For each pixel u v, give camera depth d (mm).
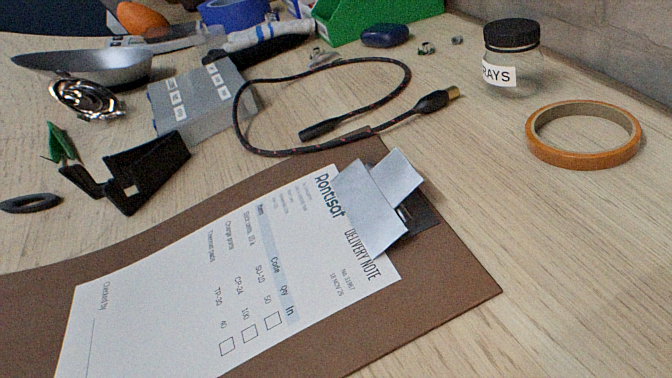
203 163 339
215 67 429
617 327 244
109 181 274
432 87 417
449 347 231
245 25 608
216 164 337
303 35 554
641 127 377
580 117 383
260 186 310
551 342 236
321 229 279
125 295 234
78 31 2215
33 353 204
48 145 360
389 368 221
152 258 257
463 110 387
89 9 2192
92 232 277
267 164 334
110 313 224
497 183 319
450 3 598
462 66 450
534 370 225
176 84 402
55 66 448
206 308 232
